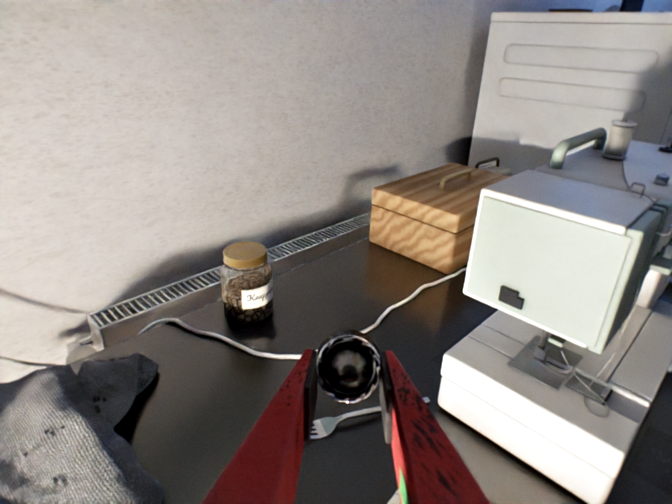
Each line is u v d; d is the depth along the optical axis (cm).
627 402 46.1
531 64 138.4
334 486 45.5
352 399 15.8
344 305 75.6
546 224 38.7
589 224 36.4
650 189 43.8
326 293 78.8
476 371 49.2
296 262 107.8
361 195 132.5
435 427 11.5
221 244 101.9
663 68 115.7
